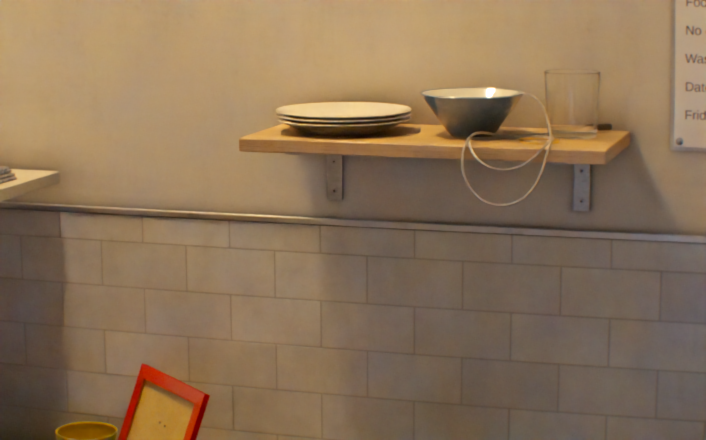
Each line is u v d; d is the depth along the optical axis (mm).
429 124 2451
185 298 2624
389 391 2526
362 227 2503
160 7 2575
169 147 2603
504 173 2421
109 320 2678
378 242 2498
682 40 2297
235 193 2575
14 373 2757
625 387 2395
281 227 2549
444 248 2463
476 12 2401
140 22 2590
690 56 2296
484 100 2237
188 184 2601
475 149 2203
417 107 2453
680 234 2342
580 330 2407
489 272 2443
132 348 2670
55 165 2679
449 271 2465
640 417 2393
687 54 2297
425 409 2510
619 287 2377
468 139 2212
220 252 2591
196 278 2612
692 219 2333
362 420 2548
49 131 2674
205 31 2554
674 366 2365
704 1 2278
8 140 2704
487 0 2393
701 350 2347
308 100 2511
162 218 2618
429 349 2494
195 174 2594
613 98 2349
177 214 2604
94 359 2698
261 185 2558
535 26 2373
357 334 2531
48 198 2693
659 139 2333
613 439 2412
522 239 2419
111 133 2635
